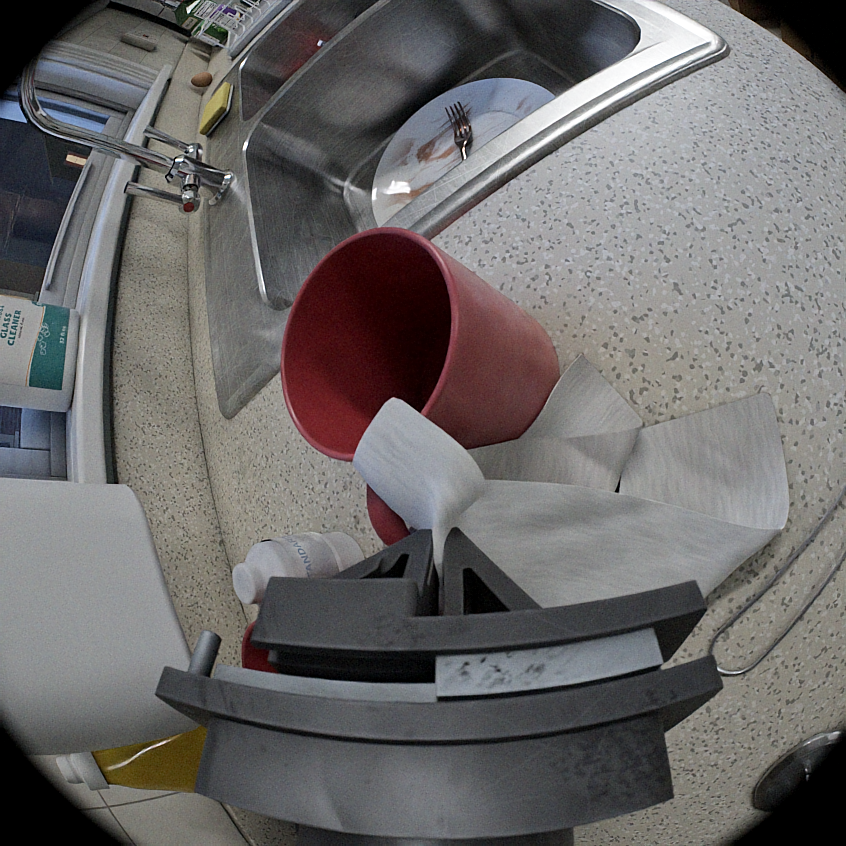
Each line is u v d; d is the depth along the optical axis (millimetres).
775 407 135
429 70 434
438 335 232
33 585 87
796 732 91
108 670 91
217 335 386
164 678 57
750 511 136
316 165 521
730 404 147
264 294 345
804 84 101
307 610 73
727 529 128
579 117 189
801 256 125
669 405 164
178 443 364
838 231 110
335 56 379
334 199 541
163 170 367
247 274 364
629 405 175
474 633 66
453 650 64
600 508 150
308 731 51
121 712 86
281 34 538
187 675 59
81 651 87
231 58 633
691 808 111
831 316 117
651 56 161
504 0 310
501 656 63
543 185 205
